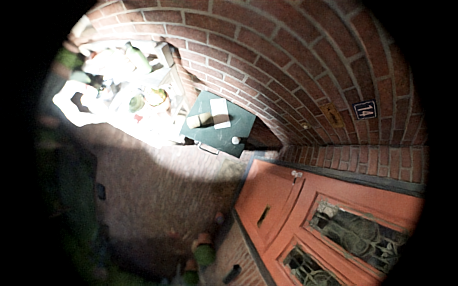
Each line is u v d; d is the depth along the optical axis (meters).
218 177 1.643
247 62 0.294
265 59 0.251
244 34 0.178
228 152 0.646
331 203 0.437
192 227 1.551
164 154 1.407
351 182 0.345
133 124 0.578
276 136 0.928
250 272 0.555
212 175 1.630
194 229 1.560
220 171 1.648
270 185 1.161
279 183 1.032
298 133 0.658
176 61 0.361
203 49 0.272
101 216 0.878
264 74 0.323
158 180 1.383
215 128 0.615
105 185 1.007
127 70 0.281
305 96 0.321
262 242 0.790
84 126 0.736
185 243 1.507
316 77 0.213
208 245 1.317
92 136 0.865
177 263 1.427
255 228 1.012
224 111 0.626
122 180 1.161
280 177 1.065
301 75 0.241
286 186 0.917
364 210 0.197
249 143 1.784
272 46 0.190
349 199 0.317
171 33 0.187
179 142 1.214
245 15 0.114
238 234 1.105
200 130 0.593
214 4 0.088
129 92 0.519
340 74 0.142
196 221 1.571
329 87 0.210
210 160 1.614
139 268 1.037
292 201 0.749
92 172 0.858
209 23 0.154
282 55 0.206
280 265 0.461
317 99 0.296
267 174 1.325
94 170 0.876
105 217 0.926
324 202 0.501
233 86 0.482
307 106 0.368
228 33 0.186
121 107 0.521
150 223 1.311
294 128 0.623
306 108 0.386
